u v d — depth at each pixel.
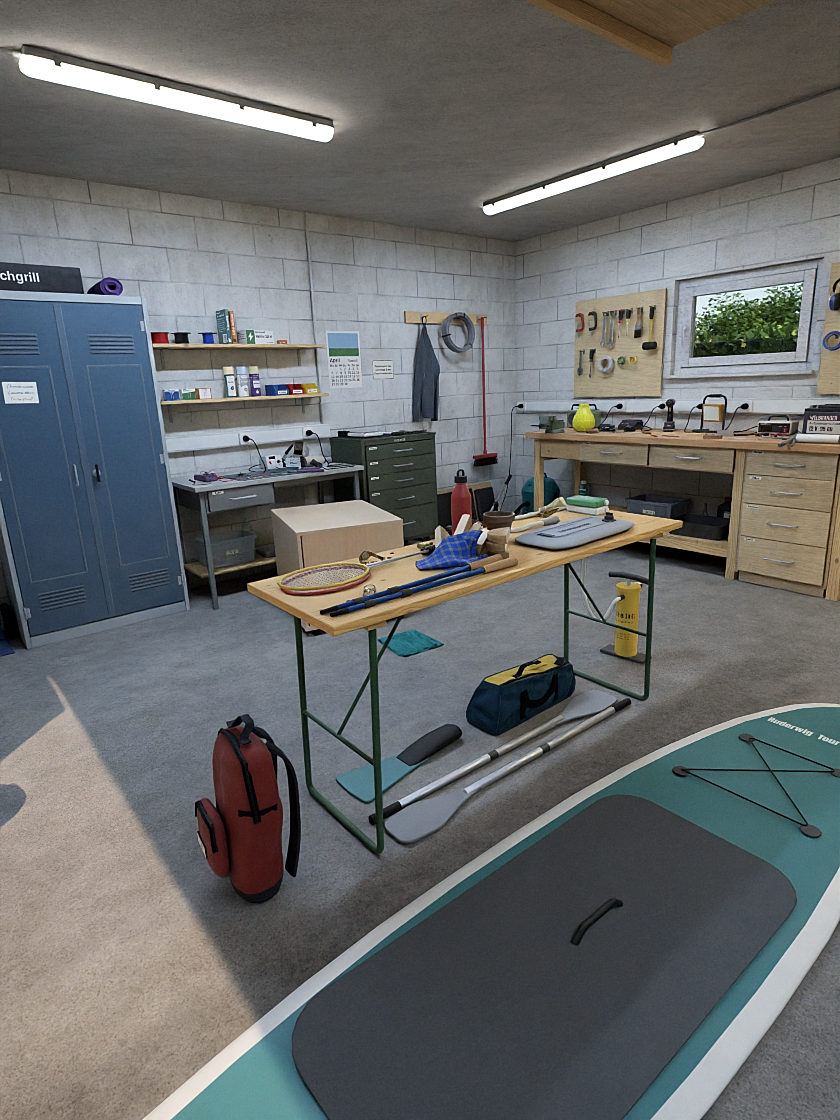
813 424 3.941
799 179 4.006
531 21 2.227
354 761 2.343
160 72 2.471
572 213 4.874
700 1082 1.215
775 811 1.926
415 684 2.922
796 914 1.580
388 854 1.873
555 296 5.587
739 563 4.111
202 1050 1.338
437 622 3.664
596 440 4.722
